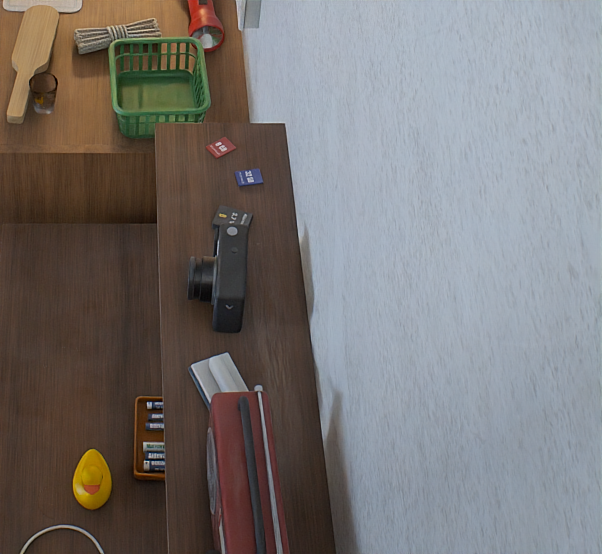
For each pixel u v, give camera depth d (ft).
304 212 5.632
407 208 3.705
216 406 4.705
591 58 2.302
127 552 6.302
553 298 2.480
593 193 2.283
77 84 7.925
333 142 4.928
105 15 8.365
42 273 7.428
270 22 6.870
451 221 3.229
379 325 4.064
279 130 6.228
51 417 6.791
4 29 8.207
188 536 4.771
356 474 4.405
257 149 6.133
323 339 5.108
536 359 2.572
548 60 2.529
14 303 7.270
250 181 5.985
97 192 7.758
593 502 2.250
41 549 6.276
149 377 7.008
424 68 3.524
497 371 2.829
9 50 8.082
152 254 7.583
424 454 3.466
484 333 2.932
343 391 4.666
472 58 3.060
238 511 4.421
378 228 4.097
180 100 7.888
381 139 4.067
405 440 3.689
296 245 5.758
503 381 2.785
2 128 7.632
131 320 7.254
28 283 7.372
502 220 2.811
